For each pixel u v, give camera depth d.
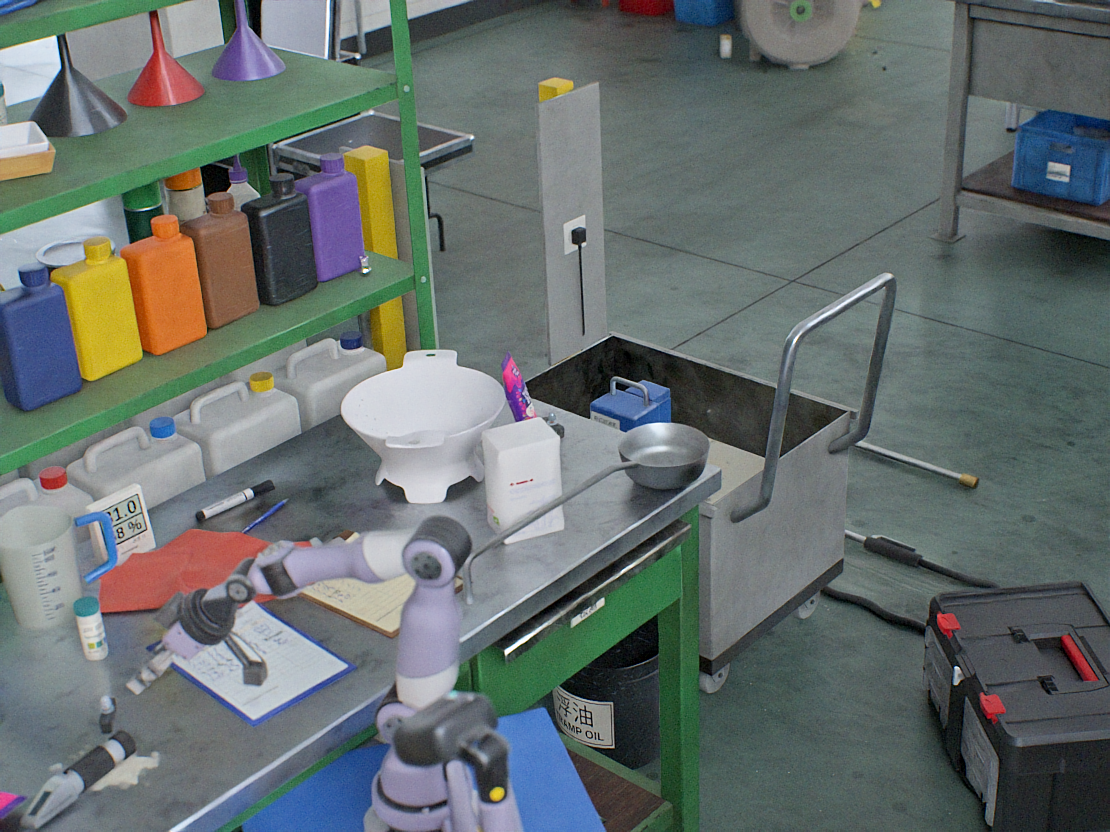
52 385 2.427
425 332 2.886
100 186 2.296
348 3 7.709
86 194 2.283
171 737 1.998
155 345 2.556
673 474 2.422
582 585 2.345
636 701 3.111
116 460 2.620
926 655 3.287
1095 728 2.871
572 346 4.169
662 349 3.675
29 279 2.366
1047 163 5.323
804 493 3.327
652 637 3.268
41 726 2.028
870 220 5.735
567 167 3.950
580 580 2.323
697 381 3.632
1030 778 2.896
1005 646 3.111
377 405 2.552
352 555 1.788
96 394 2.461
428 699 1.840
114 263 2.466
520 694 2.327
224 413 2.751
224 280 2.629
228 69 2.710
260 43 2.729
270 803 2.013
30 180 2.304
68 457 2.741
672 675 2.684
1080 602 3.228
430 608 1.786
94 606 2.113
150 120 2.534
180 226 2.596
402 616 1.807
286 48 5.753
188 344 2.607
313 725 2.007
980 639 3.140
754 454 3.601
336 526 2.421
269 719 2.021
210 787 1.913
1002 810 2.943
